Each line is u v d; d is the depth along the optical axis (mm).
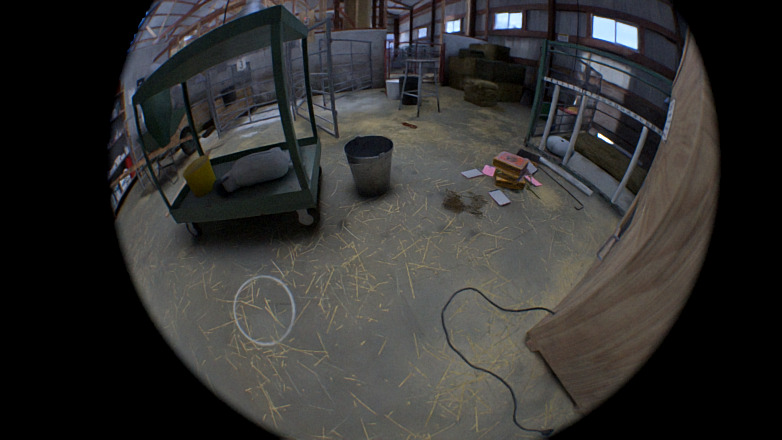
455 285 571
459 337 405
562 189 1023
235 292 391
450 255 682
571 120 1926
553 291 486
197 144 655
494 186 1060
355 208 886
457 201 907
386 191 1006
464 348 370
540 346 280
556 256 621
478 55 3234
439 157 1331
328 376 255
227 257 506
